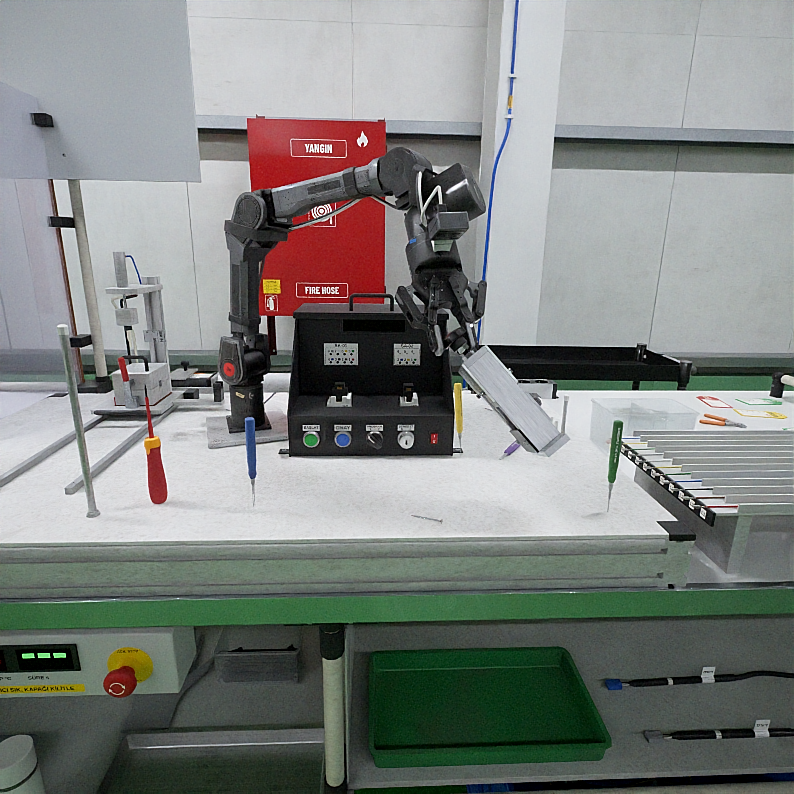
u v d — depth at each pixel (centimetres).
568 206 318.8
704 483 76.2
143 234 311.6
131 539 64.4
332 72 292.5
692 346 347.7
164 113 134.7
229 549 64.7
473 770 83.2
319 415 89.0
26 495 75.1
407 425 89.8
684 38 296.2
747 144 313.2
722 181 319.1
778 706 95.7
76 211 141.5
